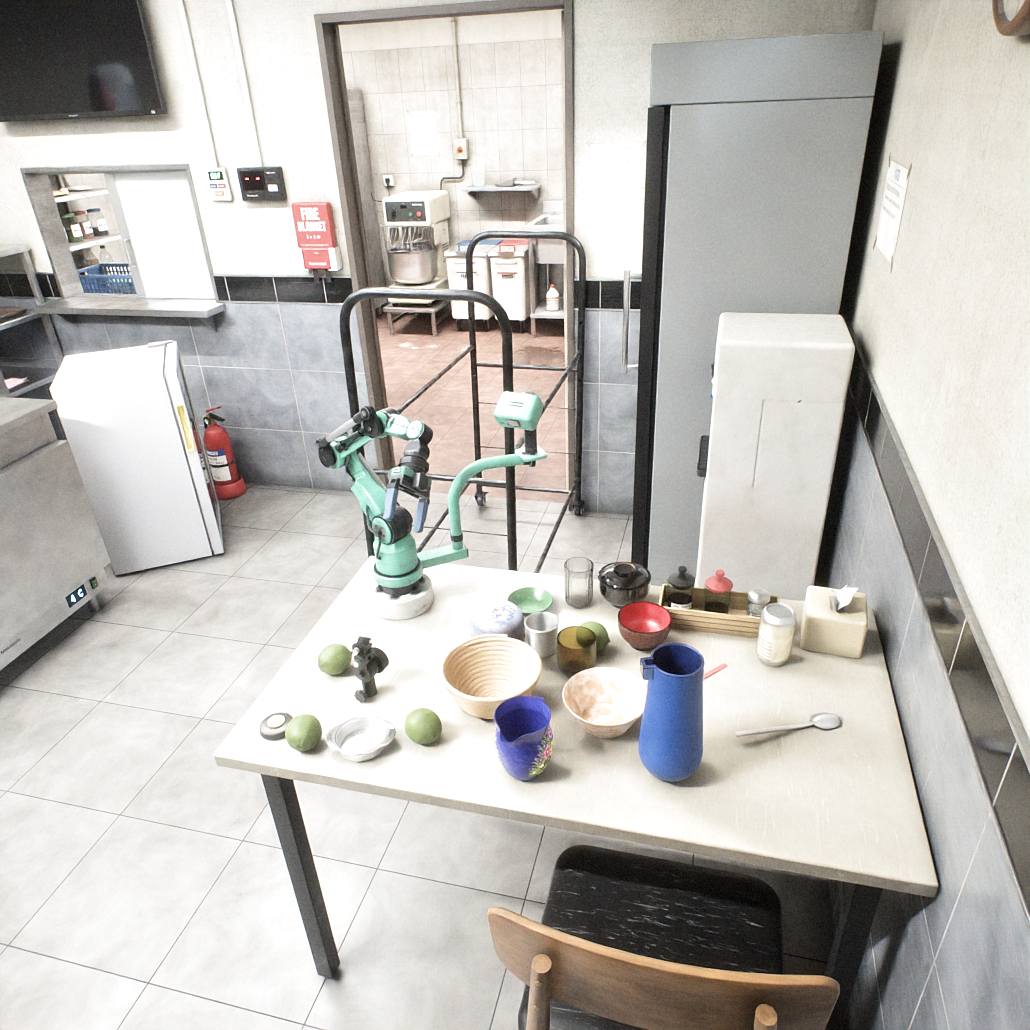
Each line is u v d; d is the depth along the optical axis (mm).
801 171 2183
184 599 3177
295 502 3907
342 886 1986
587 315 3234
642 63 2755
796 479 2194
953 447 1273
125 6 3023
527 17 5805
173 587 3260
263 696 1527
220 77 3147
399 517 1668
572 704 1418
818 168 2169
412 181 6595
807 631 1557
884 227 2016
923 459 1447
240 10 3004
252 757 1385
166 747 2444
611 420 3435
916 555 1405
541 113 6091
